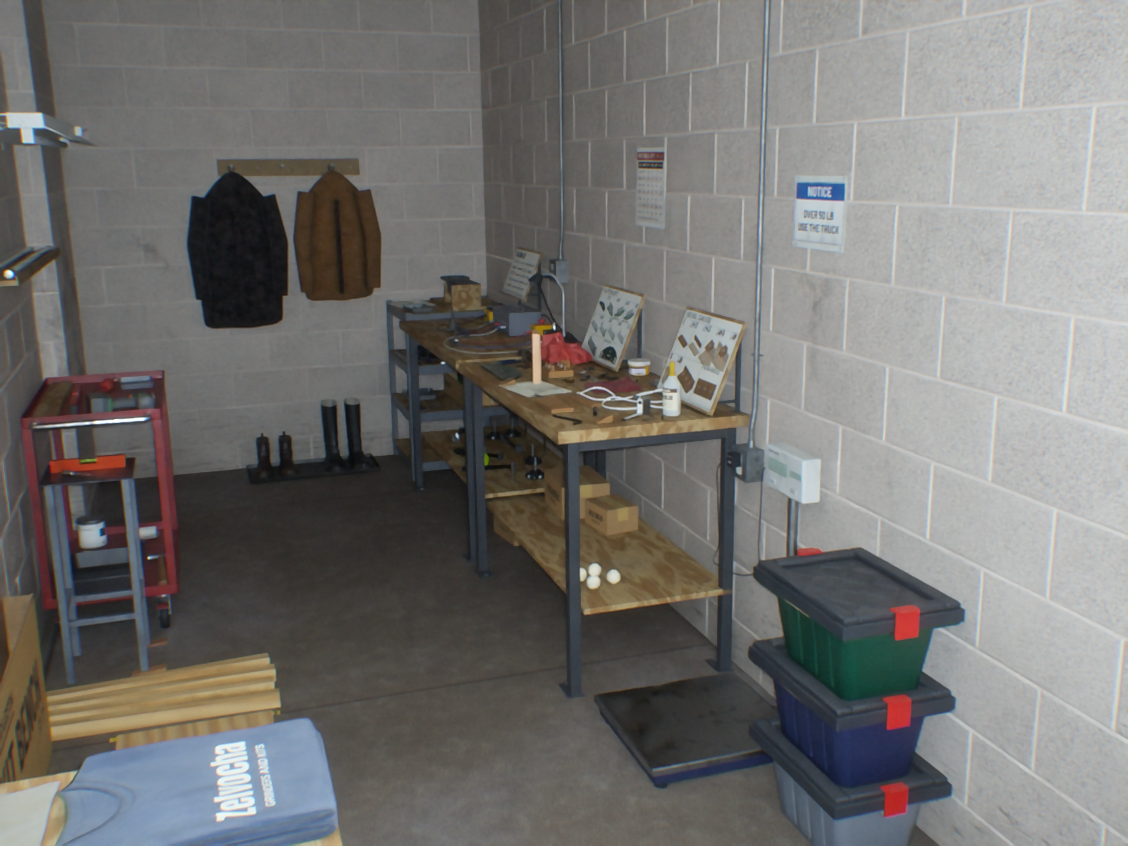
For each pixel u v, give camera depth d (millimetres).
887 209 2809
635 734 3234
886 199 2810
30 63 4552
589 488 4457
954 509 2657
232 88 5982
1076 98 2200
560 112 5072
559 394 3927
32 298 4704
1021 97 2343
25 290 4527
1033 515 2408
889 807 2640
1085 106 2184
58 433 4671
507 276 5929
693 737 3213
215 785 1563
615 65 4439
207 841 1443
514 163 5887
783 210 3292
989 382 2503
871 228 2880
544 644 4027
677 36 3878
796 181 3203
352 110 6202
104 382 4472
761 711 3360
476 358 4675
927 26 2612
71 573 3927
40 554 4005
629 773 3176
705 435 3576
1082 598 2296
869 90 2841
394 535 5231
